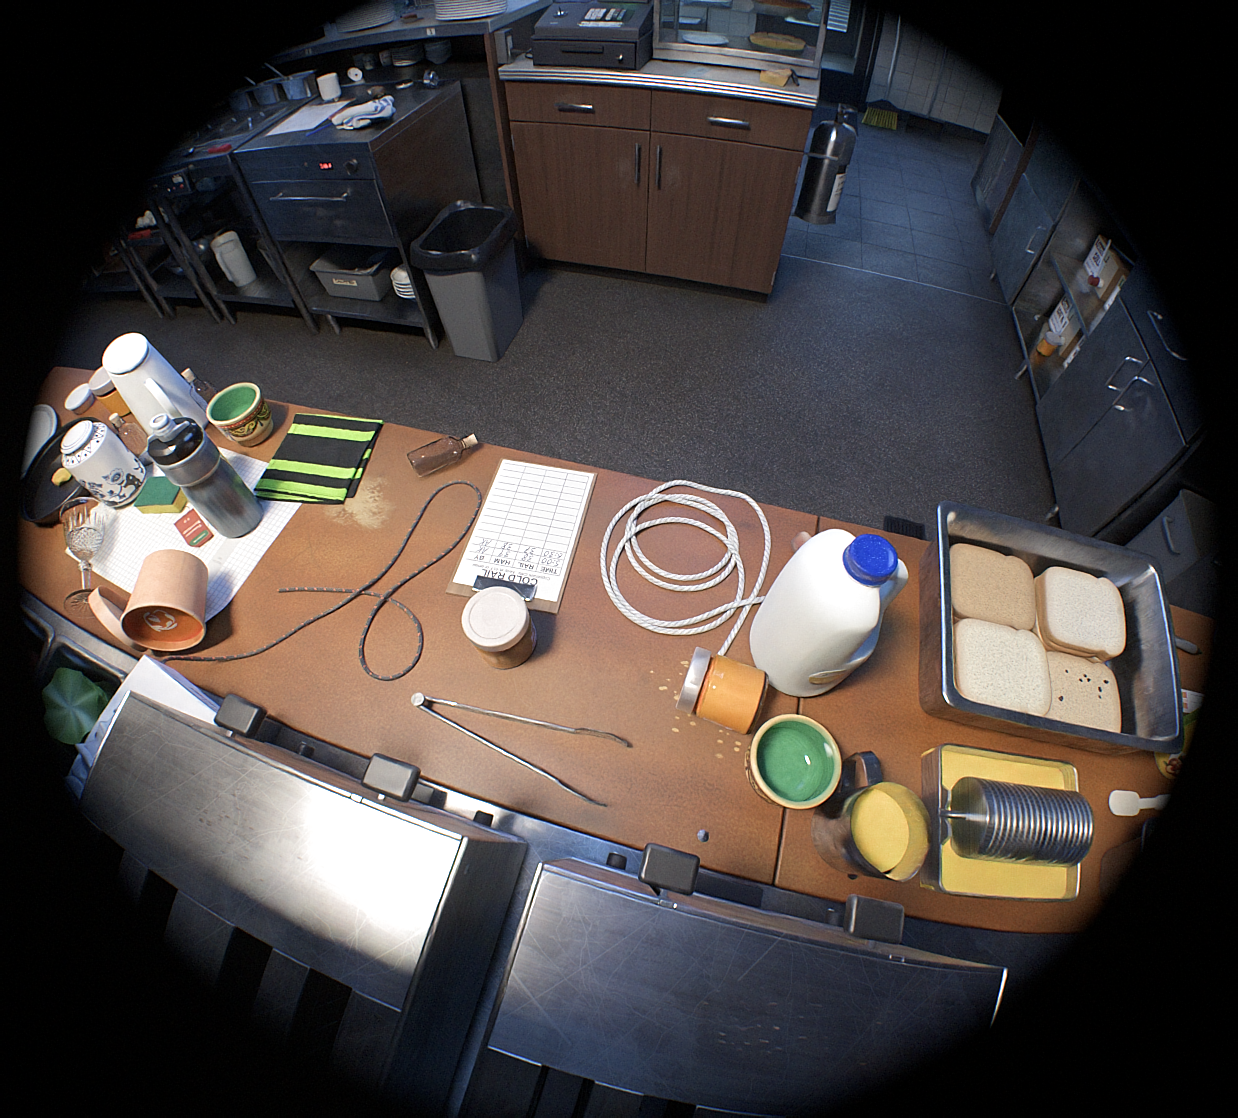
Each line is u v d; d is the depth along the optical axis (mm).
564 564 685
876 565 417
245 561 695
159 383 730
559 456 1931
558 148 1972
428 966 280
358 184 1596
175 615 577
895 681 607
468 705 577
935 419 2029
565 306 2396
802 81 1657
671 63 1737
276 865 296
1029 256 2041
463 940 345
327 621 650
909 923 476
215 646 631
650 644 634
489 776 557
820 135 1893
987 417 2040
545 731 582
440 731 582
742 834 527
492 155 2036
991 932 465
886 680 608
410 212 1769
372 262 2275
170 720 340
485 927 403
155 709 345
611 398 2084
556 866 303
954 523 630
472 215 1973
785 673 542
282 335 2342
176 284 2304
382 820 312
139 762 323
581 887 295
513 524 718
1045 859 436
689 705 546
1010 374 2183
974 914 476
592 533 716
